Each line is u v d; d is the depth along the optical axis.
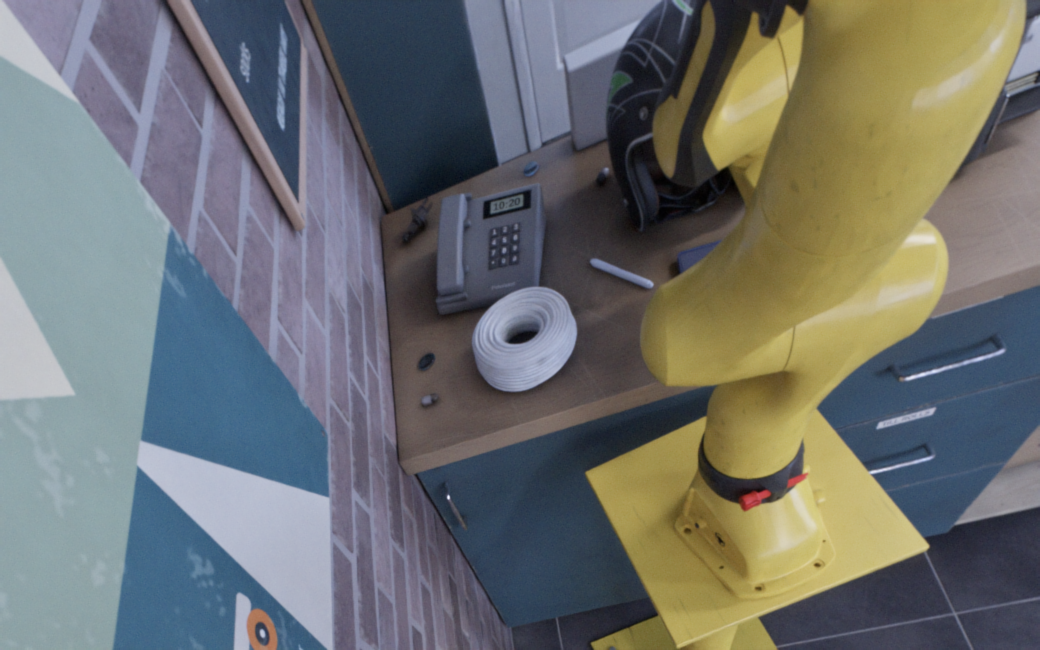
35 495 0.311
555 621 1.835
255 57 0.706
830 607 1.587
